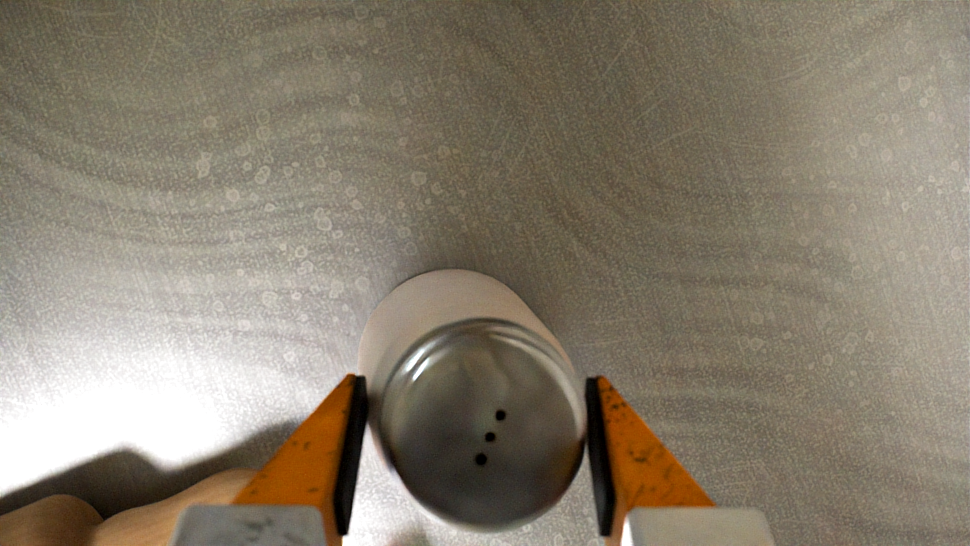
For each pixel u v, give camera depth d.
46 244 0.238
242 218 0.244
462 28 0.250
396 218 0.249
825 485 0.268
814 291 0.266
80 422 0.240
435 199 0.251
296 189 0.246
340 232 0.248
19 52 0.236
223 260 0.244
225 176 0.243
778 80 0.262
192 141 0.242
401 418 0.143
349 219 0.248
